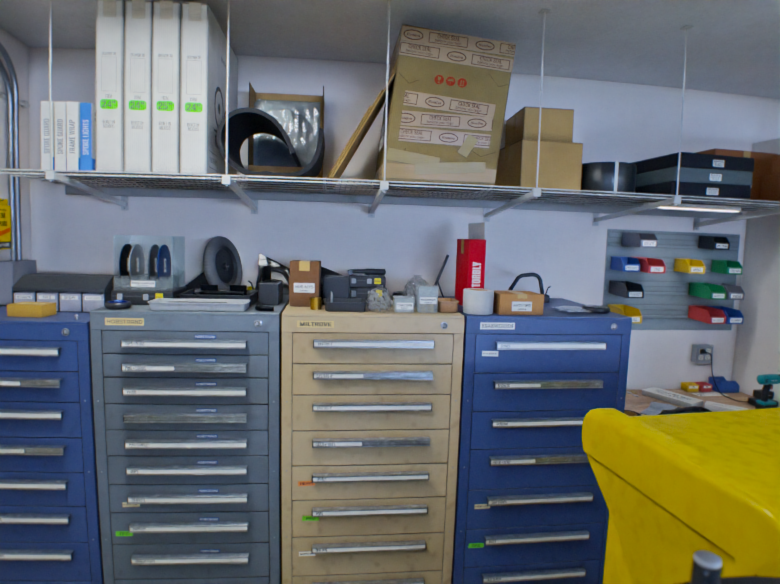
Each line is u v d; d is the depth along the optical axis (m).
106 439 2.073
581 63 2.655
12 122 2.342
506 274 2.955
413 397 2.201
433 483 2.252
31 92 2.567
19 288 2.195
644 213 2.989
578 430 2.305
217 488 2.146
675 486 1.123
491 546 2.317
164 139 2.019
